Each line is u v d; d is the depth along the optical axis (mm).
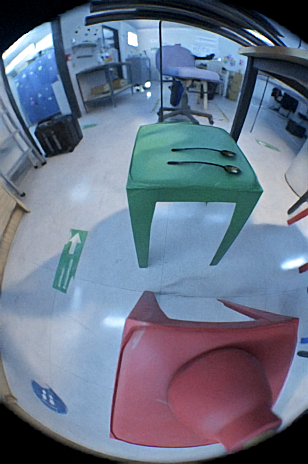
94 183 854
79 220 728
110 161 955
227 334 129
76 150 1088
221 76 1826
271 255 610
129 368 111
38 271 588
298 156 681
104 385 344
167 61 721
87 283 575
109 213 742
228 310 511
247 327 130
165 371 109
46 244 662
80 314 507
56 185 878
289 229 675
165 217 723
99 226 707
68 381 320
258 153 1037
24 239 677
